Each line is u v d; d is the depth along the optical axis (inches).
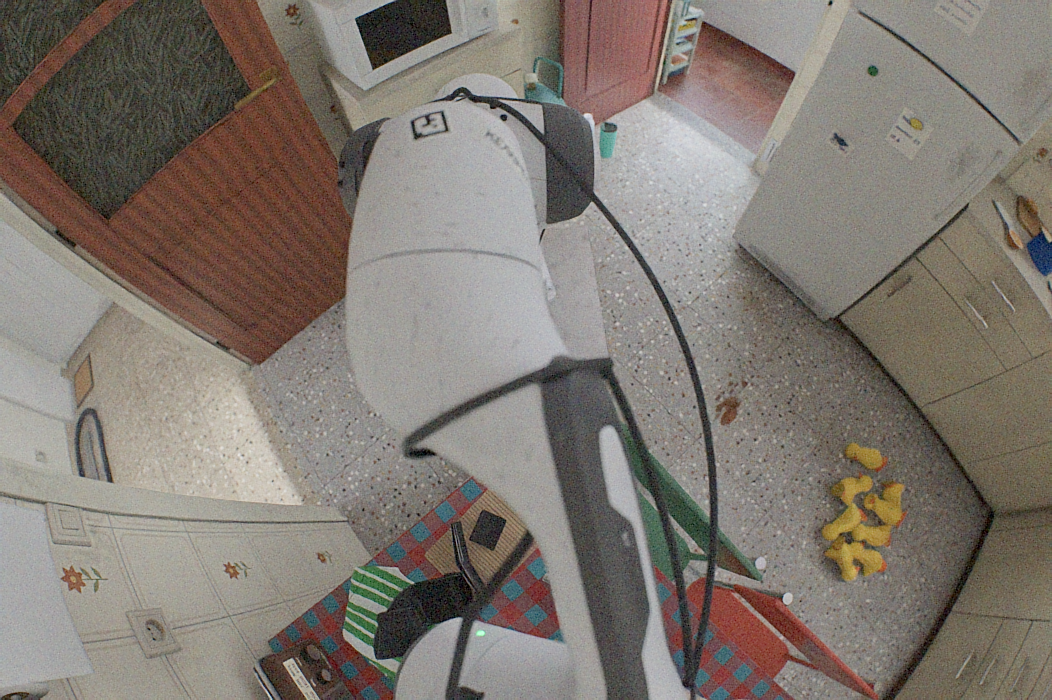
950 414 48.65
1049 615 21.34
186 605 17.73
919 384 52.10
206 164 31.89
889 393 59.57
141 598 14.40
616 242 69.58
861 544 48.61
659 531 36.71
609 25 58.60
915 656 41.93
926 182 31.79
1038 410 32.32
